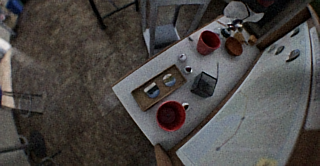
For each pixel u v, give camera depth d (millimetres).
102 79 1357
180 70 546
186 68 529
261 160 117
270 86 259
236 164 154
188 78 540
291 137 97
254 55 630
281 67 266
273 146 118
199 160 248
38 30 1449
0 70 1118
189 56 569
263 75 351
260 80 345
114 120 1255
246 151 162
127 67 1424
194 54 575
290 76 195
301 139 78
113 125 1240
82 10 1614
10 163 482
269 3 236
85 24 1539
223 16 687
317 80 99
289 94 163
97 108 1268
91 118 1228
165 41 1277
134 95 493
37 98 1175
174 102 416
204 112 507
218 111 451
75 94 1273
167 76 517
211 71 561
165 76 516
